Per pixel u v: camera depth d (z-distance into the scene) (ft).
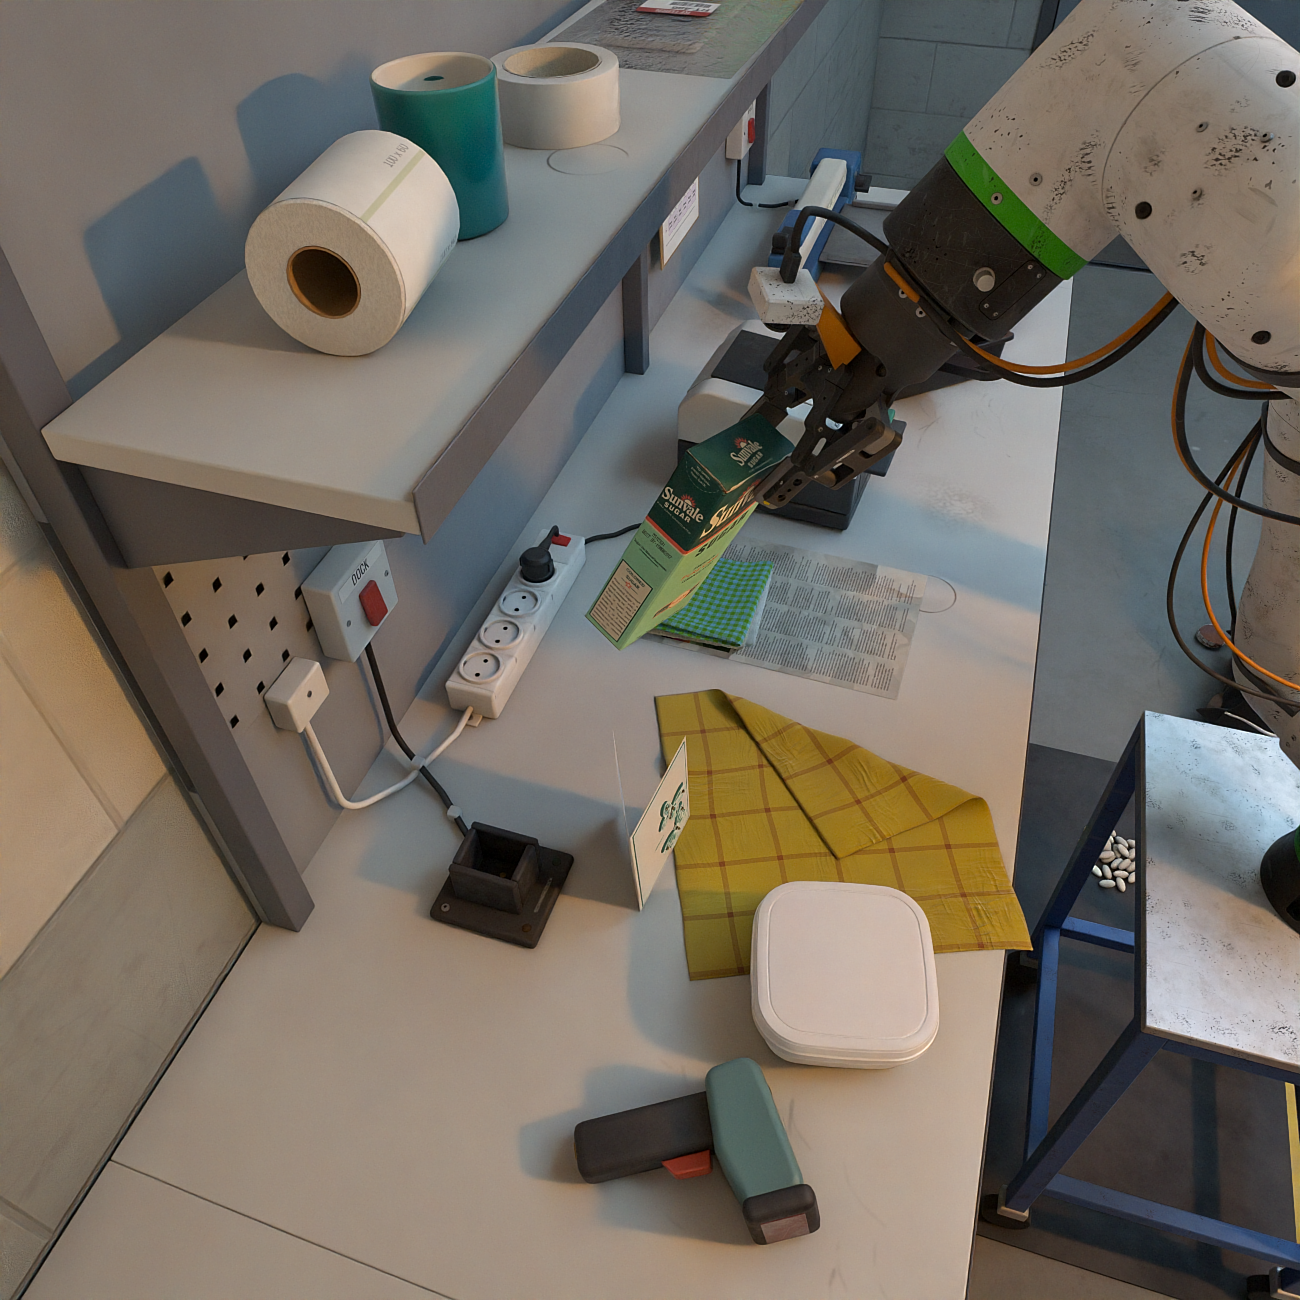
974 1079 2.736
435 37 2.897
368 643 3.174
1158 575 8.428
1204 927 3.692
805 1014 2.634
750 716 3.574
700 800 3.377
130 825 2.471
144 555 2.029
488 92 2.101
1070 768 7.076
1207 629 7.878
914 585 4.067
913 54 11.307
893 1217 2.508
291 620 2.859
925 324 1.983
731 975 2.952
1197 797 4.084
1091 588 8.337
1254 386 1.984
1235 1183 5.222
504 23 3.253
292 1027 2.874
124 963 2.556
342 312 1.883
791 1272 2.430
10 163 1.738
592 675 3.774
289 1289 2.423
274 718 2.859
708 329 5.477
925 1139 2.633
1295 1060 3.351
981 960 2.971
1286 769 4.168
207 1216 2.537
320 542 1.826
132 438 1.770
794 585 4.081
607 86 2.588
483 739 3.577
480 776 3.467
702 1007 2.893
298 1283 2.432
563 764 3.495
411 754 3.464
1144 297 11.643
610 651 3.856
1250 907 3.742
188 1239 2.501
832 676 3.743
